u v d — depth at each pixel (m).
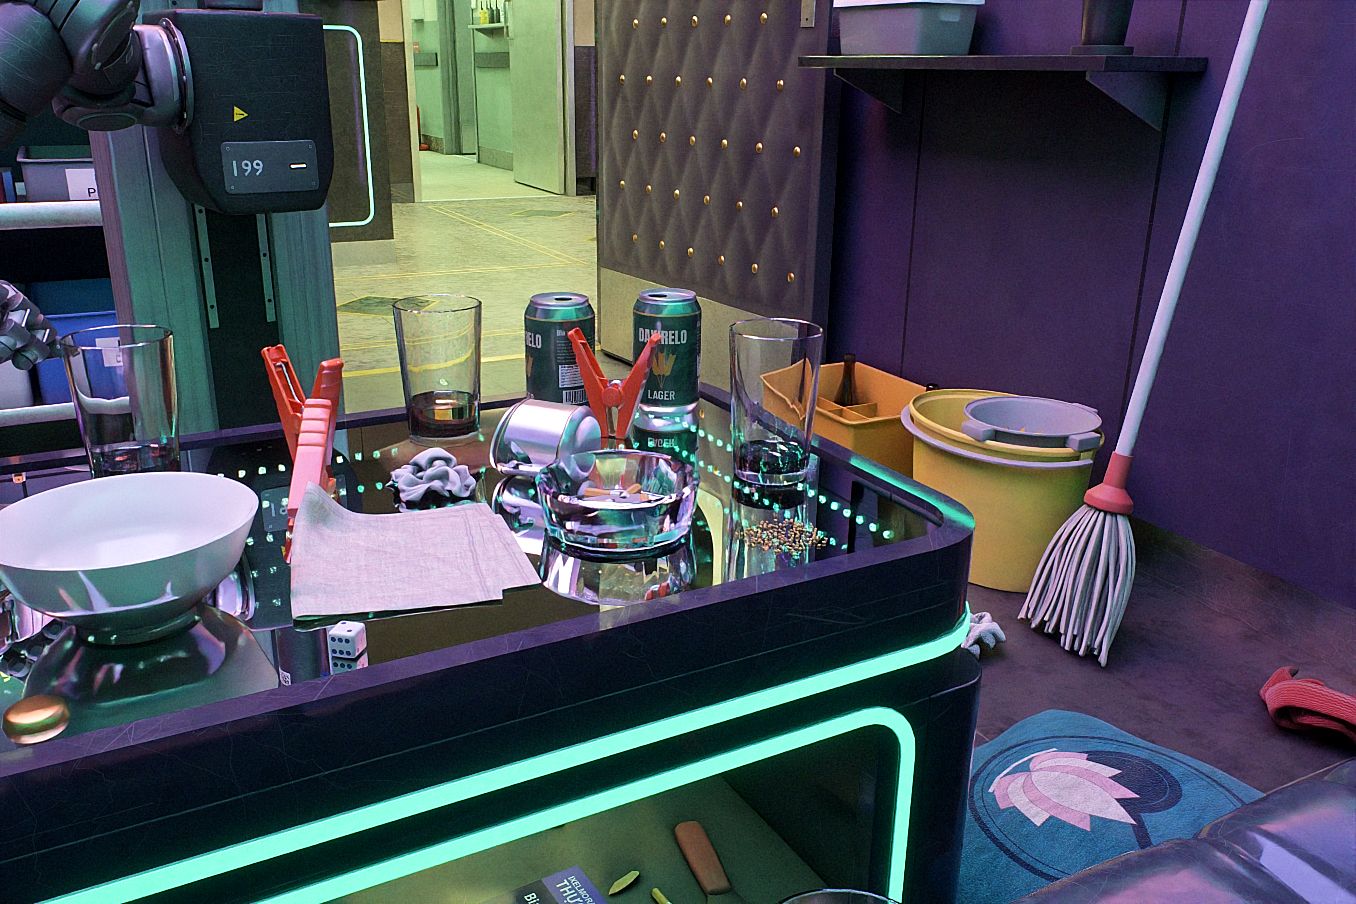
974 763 1.243
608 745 0.687
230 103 1.231
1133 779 1.185
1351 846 0.640
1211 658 1.709
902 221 2.421
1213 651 1.730
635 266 3.179
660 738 0.705
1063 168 2.012
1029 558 1.884
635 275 3.189
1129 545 1.671
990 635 1.678
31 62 0.920
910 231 2.402
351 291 4.332
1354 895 0.610
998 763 1.230
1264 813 0.670
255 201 1.272
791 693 0.750
